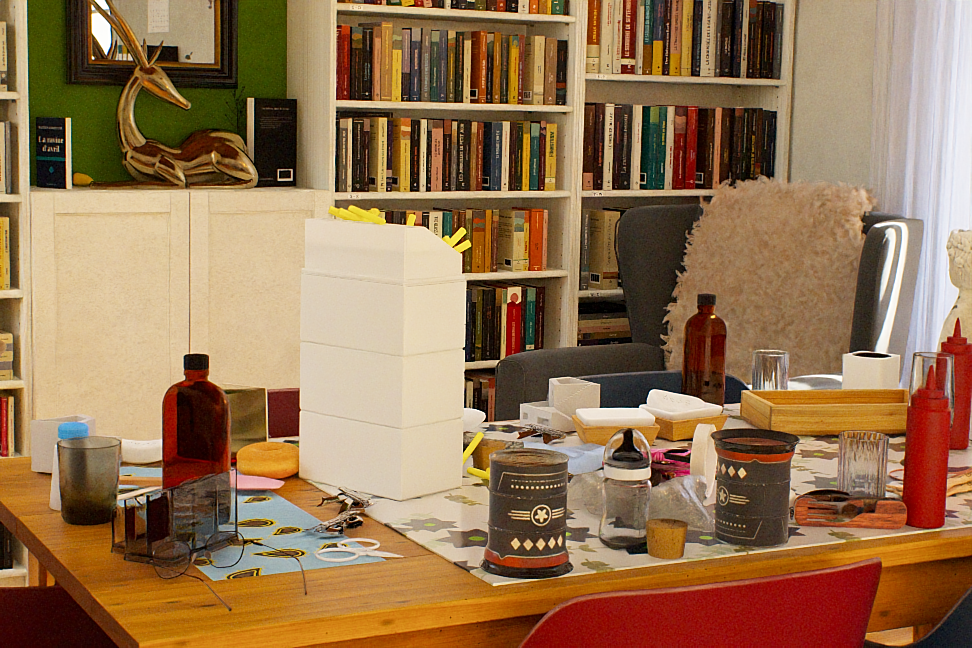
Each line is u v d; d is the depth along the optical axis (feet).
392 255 7.336
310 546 6.668
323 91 14.810
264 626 5.662
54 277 13.593
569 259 16.215
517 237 15.986
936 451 7.101
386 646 6.071
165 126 14.927
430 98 15.325
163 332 14.136
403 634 6.097
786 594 5.987
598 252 16.597
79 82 14.329
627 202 17.568
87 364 13.832
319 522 7.052
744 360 15.380
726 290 15.674
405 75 15.188
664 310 16.023
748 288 15.461
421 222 15.443
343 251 7.532
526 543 6.255
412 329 7.350
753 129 17.300
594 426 8.639
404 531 6.900
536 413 9.063
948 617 6.809
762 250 15.432
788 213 15.423
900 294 14.587
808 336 15.001
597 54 16.236
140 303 14.002
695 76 16.832
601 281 16.576
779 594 5.971
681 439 8.966
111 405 13.980
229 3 14.972
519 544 6.259
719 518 6.840
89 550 6.551
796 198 15.395
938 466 7.113
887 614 7.167
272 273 14.581
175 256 14.085
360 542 6.756
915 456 7.129
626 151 16.545
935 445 7.097
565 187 16.216
